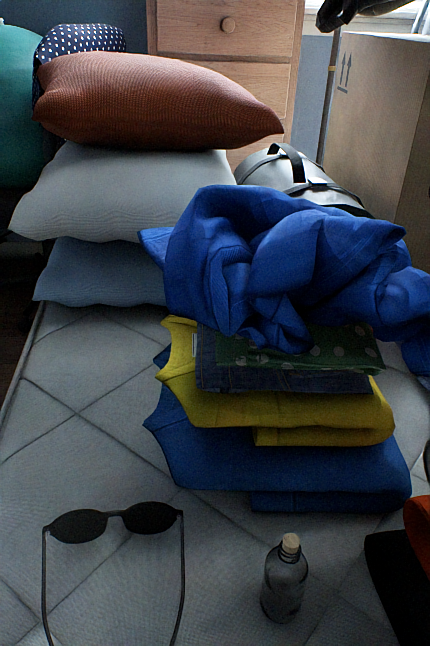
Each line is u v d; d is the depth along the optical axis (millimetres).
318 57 2152
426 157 878
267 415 532
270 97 1773
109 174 821
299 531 561
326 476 550
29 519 563
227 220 536
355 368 518
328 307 473
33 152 1659
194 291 485
